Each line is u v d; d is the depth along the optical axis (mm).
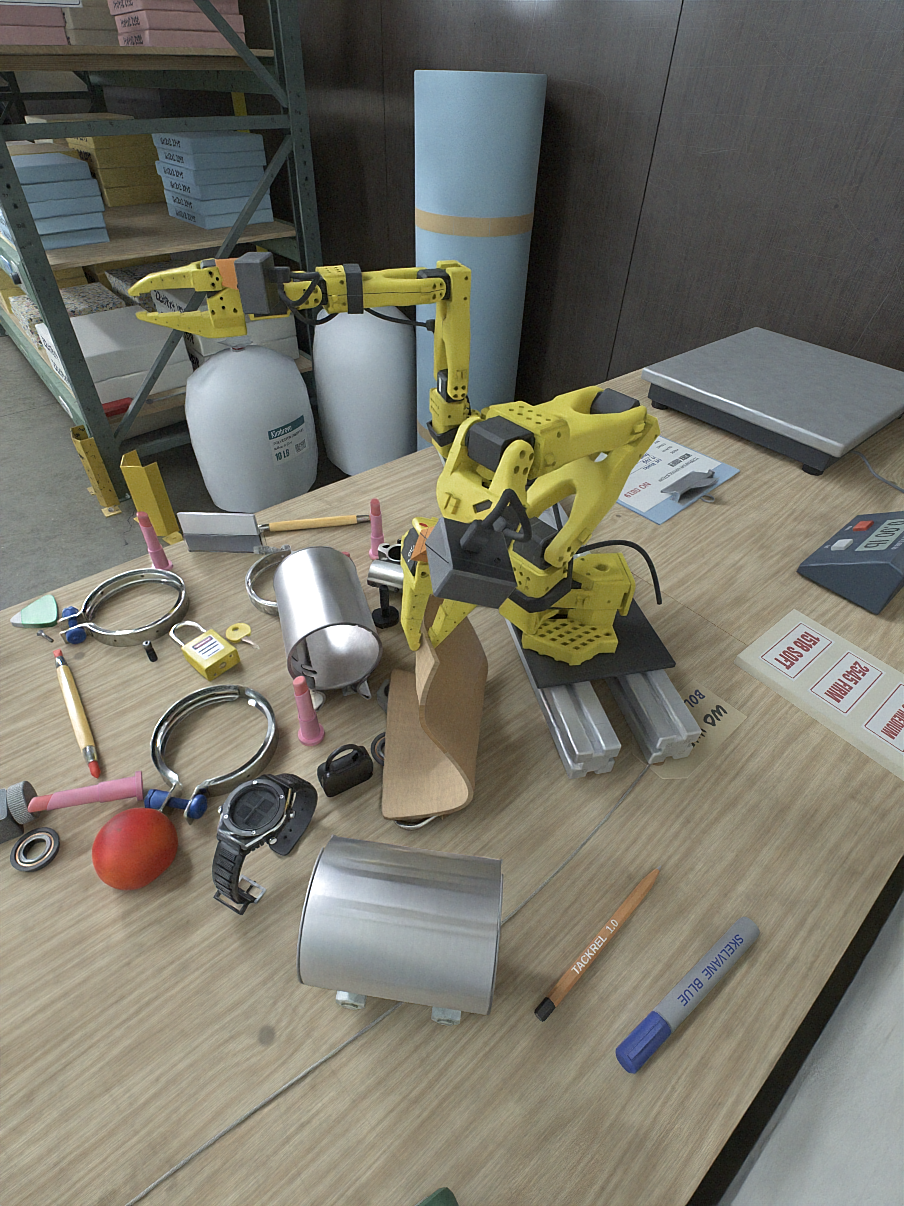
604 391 458
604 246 1725
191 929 410
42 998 375
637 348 1785
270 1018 373
